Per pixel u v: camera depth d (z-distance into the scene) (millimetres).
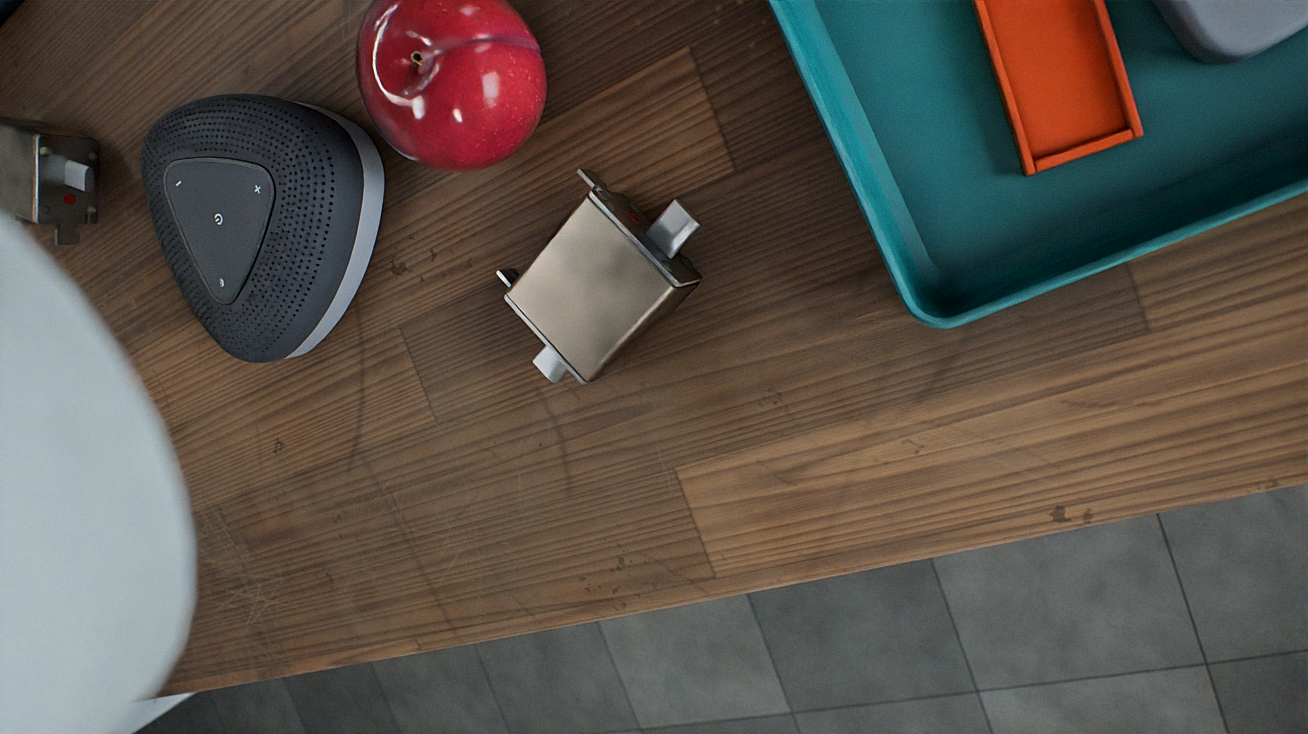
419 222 288
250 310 287
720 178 240
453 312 290
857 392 237
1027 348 215
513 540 301
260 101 274
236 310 289
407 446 313
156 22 322
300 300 283
